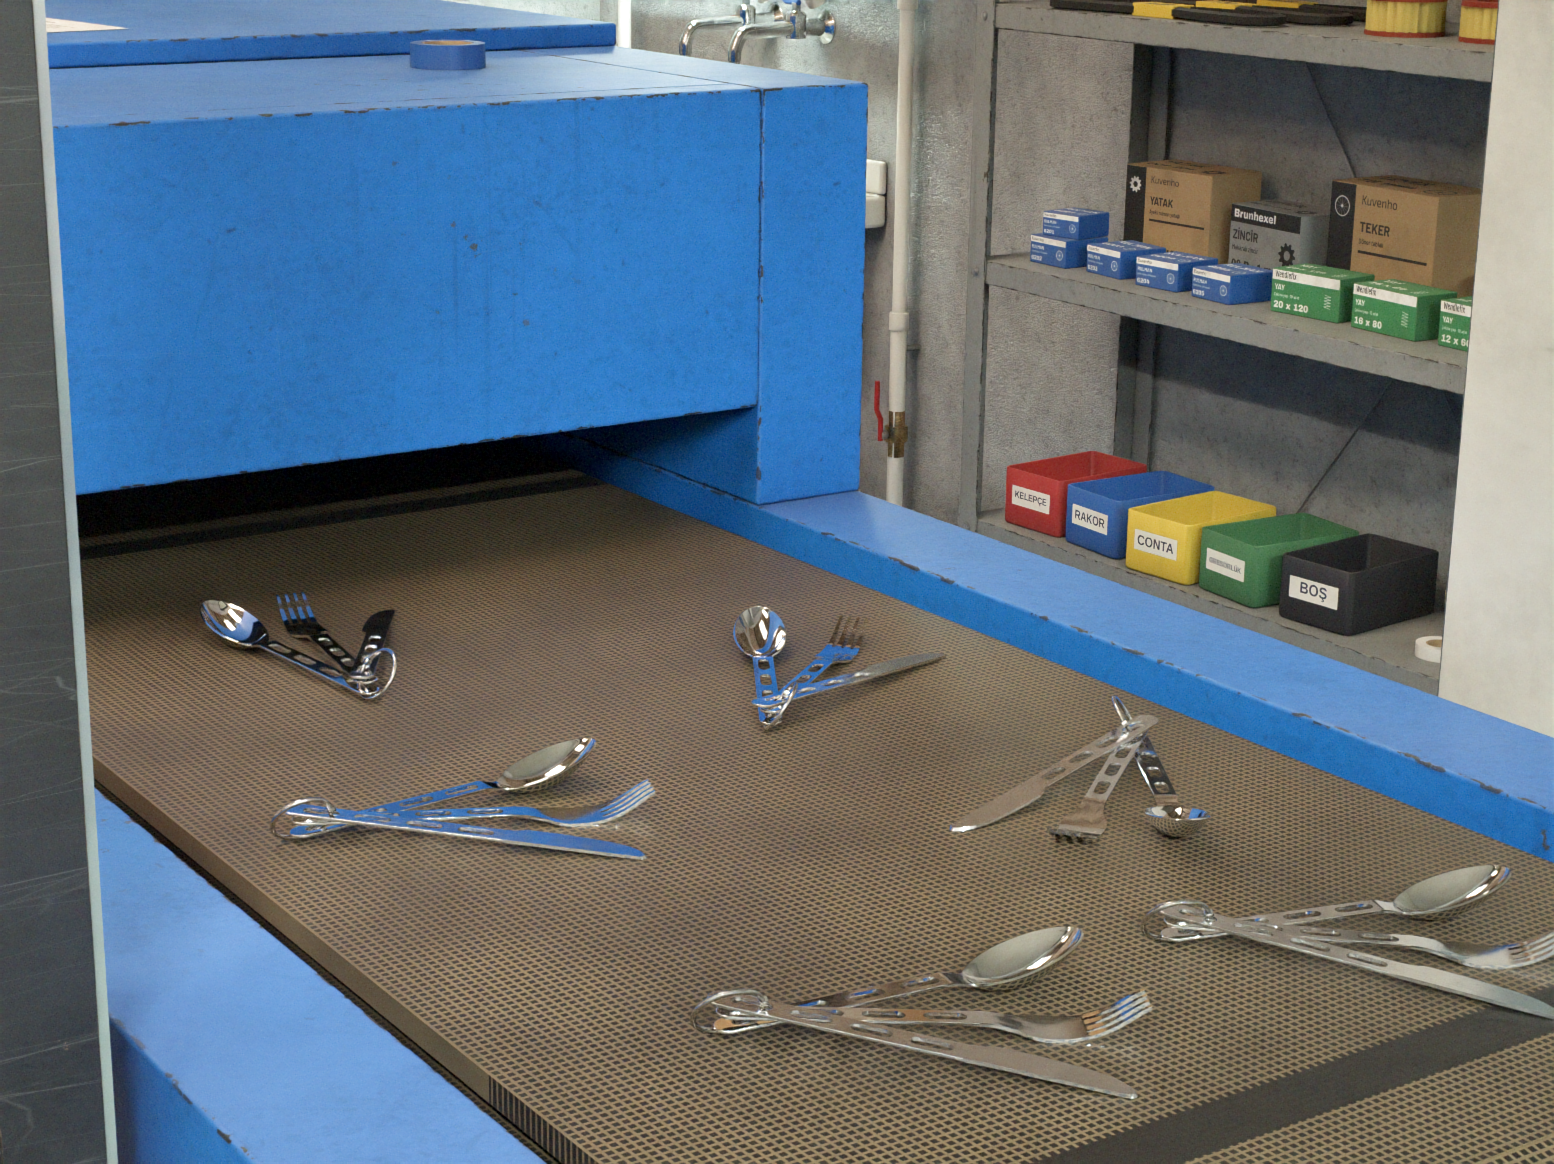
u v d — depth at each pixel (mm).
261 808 1474
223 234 1775
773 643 1762
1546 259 1590
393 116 1824
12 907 1079
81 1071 1114
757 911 1344
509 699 1663
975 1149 1105
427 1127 1086
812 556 2025
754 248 2018
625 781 1523
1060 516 3364
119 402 1762
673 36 4461
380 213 1836
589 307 1949
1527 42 1577
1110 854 1424
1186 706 1693
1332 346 2886
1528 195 1594
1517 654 1654
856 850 1425
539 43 2299
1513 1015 1237
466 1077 1185
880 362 4107
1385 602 3001
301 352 1827
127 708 1637
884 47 3979
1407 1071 1180
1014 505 3424
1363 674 1685
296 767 1539
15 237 1013
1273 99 3327
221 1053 1149
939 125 3897
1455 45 2728
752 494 2083
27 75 1001
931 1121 1128
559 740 1590
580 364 1956
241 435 1817
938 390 3994
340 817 1421
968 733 1611
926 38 3892
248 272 1791
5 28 992
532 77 2046
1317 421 3346
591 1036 1203
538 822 1459
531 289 1918
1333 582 2974
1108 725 1629
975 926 1329
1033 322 3784
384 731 1601
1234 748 1591
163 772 1528
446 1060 1200
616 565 1965
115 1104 1192
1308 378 3348
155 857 1364
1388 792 1556
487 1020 1218
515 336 1920
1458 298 2842
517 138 1882
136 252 1743
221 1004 1196
